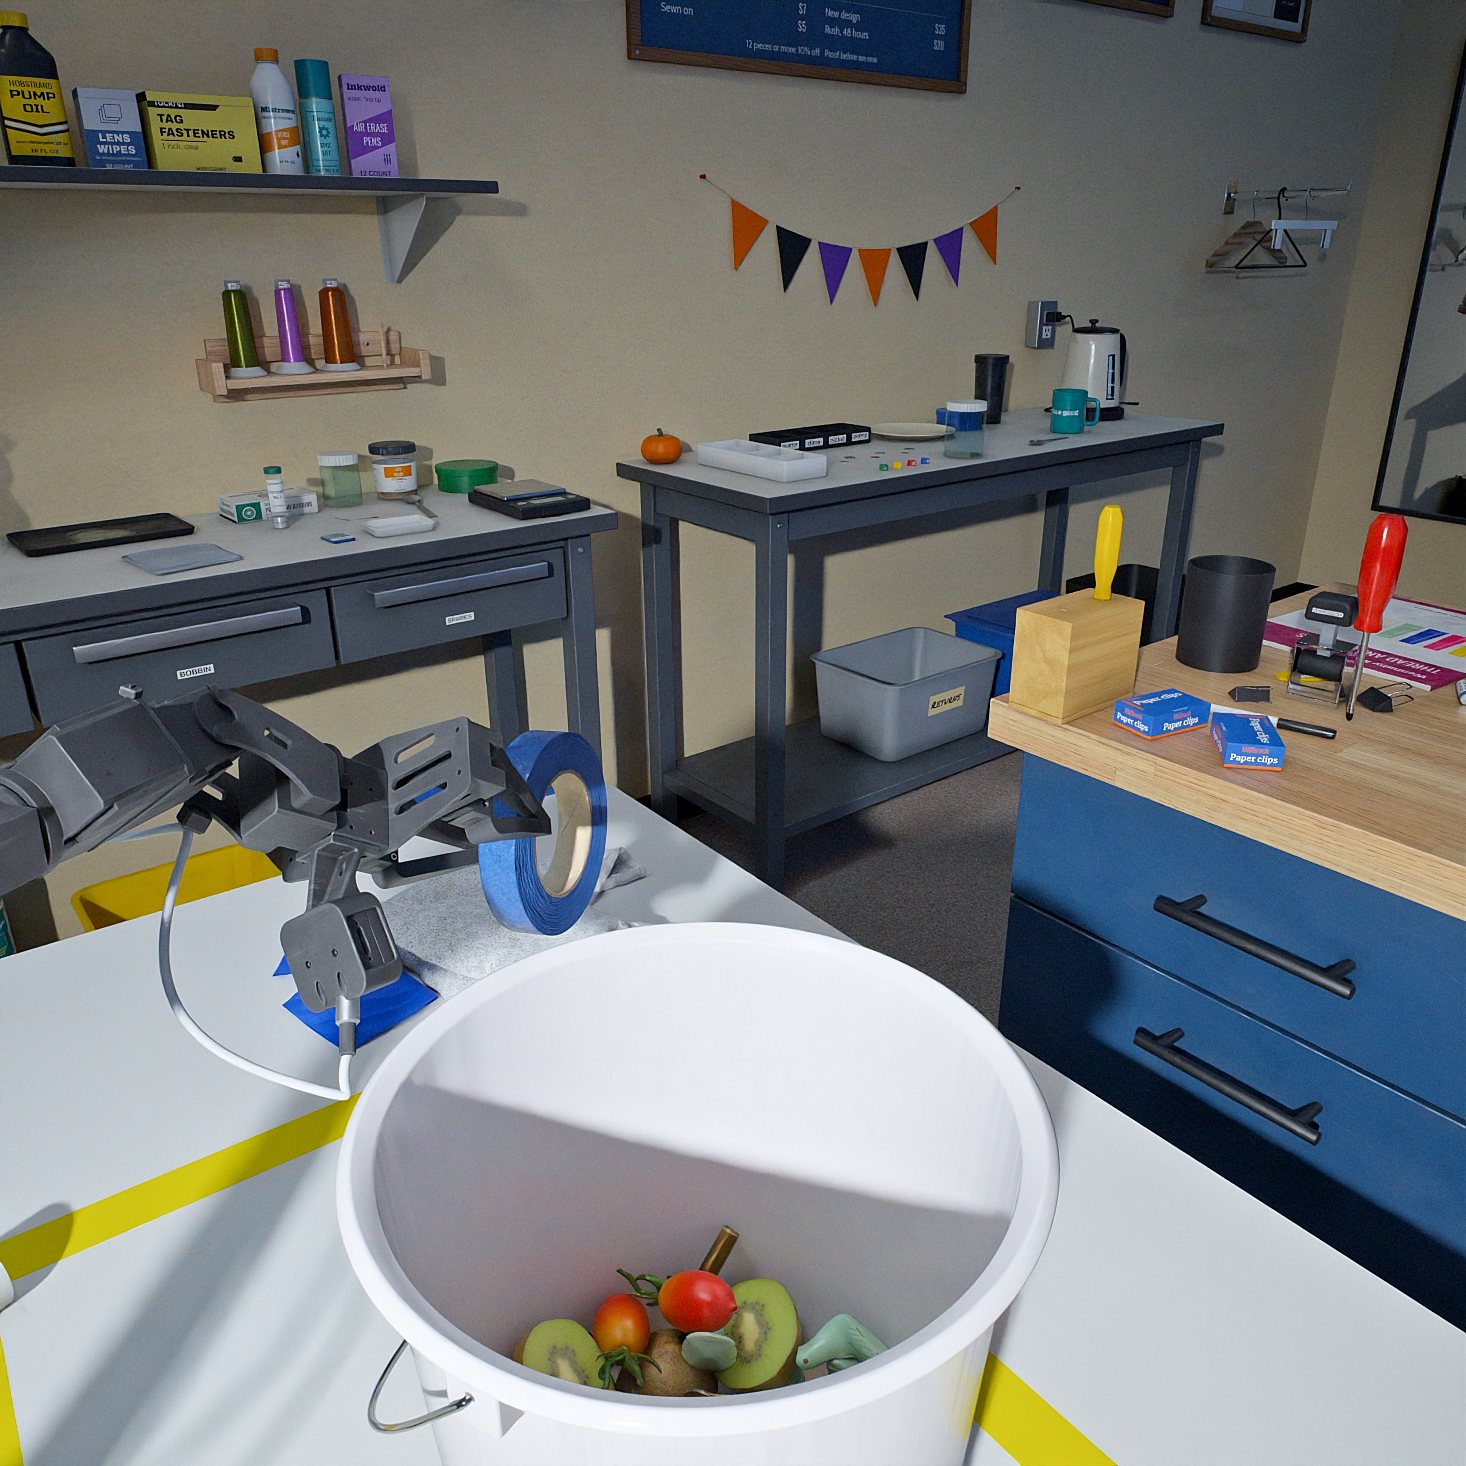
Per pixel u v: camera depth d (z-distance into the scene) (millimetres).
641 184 2334
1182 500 3014
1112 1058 1144
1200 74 3303
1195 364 3707
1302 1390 643
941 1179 547
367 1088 480
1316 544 4474
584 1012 584
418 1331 372
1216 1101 1059
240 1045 926
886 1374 357
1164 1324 683
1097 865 1102
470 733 593
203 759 519
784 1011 595
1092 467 2741
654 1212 635
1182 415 3746
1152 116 3229
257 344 1968
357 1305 698
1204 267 3585
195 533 1859
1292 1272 717
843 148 2614
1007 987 1235
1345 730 1033
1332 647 1069
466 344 2208
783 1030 598
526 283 2246
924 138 2750
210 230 1887
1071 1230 748
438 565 1869
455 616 1916
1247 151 3546
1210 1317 687
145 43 1760
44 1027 949
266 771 564
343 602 1792
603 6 2179
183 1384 650
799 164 2554
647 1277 618
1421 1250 937
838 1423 373
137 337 1868
